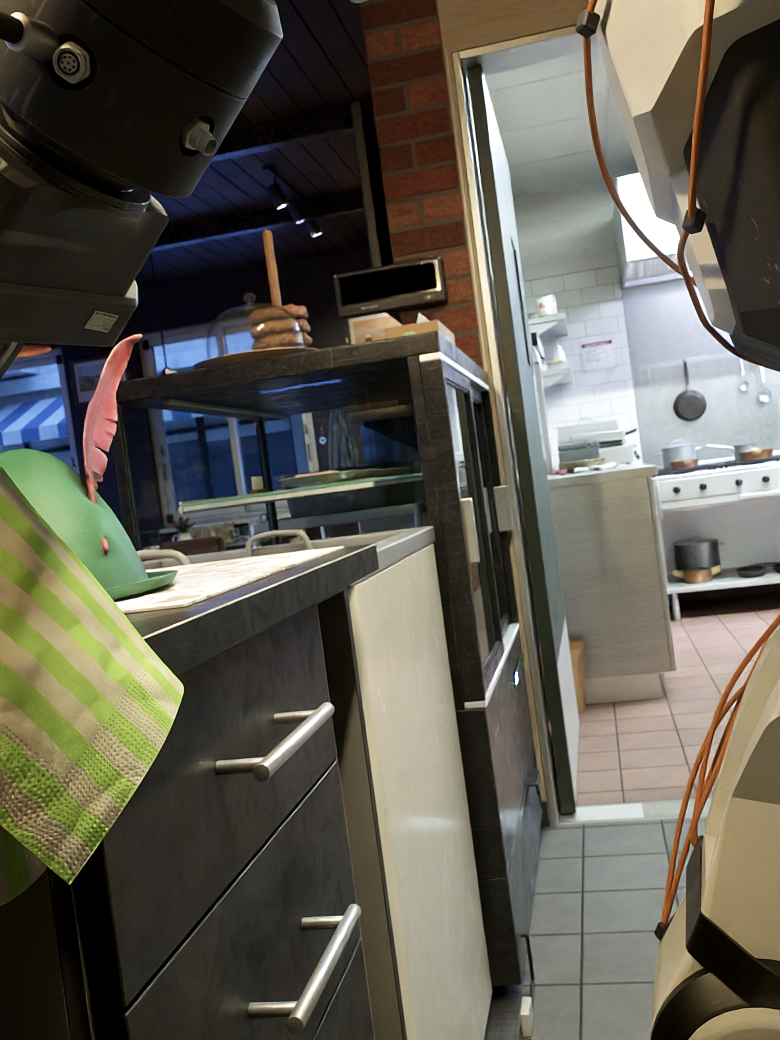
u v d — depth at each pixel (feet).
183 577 3.161
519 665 8.393
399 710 4.439
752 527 20.435
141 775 1.283
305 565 3.097
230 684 2.366
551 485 13.281
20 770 1.181
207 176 17.277
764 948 2.059
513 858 6.483
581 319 21.046
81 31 1.035
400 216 8.996
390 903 3.954
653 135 1.872
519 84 15.041
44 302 1.237
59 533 2.624
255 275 24.398
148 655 1.424
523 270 21.229
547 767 9.040
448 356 6.360
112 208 1.185
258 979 2.318
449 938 4.910
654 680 13.175
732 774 2.348
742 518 20.462
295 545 6.018
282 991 2.457
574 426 18.508
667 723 11.915
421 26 8.870
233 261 23.529
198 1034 1.987
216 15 1.053
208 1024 2.035
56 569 1.349
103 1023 1.737
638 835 8.577
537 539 9.141
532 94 15.497
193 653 2.019
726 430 20.617
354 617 3.925
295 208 18.639
